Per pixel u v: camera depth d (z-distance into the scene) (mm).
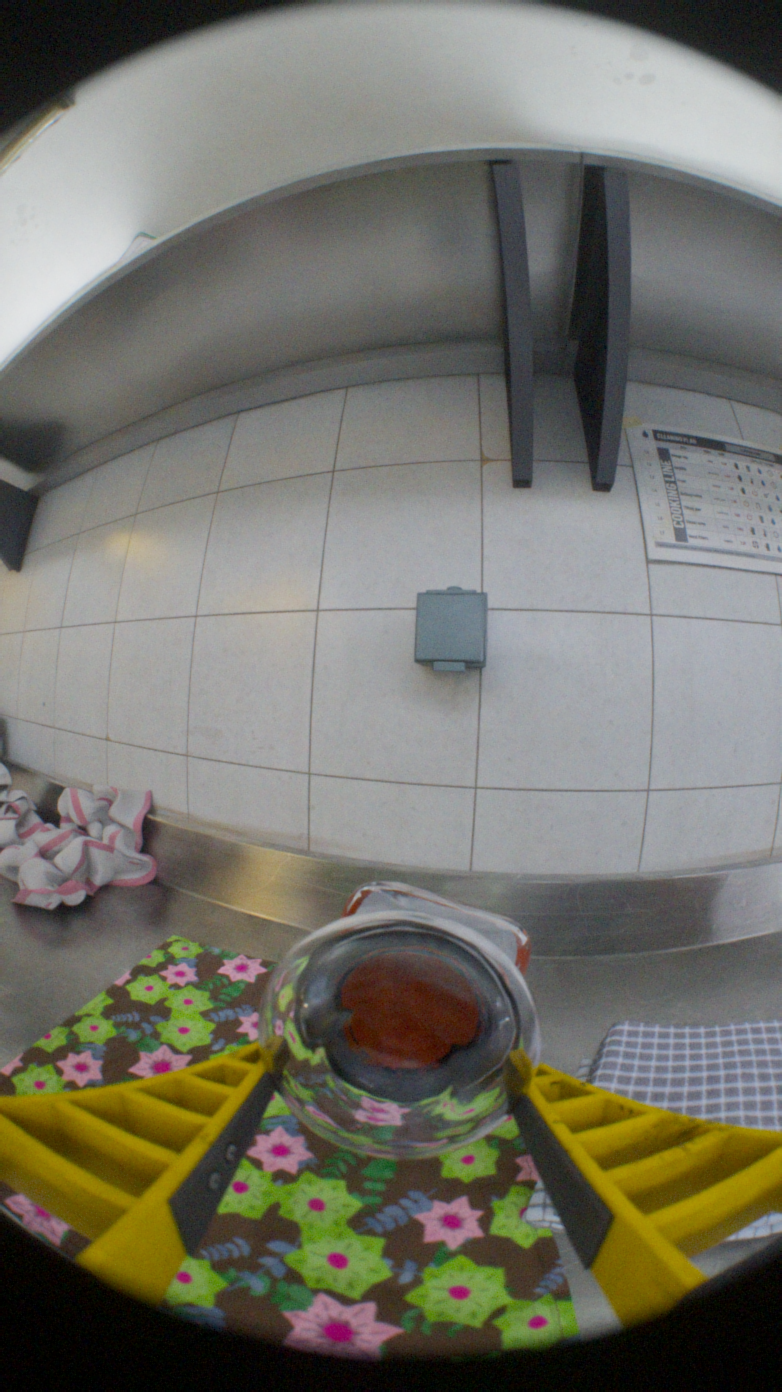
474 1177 108
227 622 514
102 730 551
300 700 484
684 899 343
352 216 240
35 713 602
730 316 279
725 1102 88
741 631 392
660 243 217
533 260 289
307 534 502
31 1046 116
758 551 388
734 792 378
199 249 246
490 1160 121
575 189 174
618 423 351
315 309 378
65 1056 126
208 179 617
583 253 264
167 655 531
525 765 430
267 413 540
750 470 396
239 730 497
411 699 459
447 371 477
